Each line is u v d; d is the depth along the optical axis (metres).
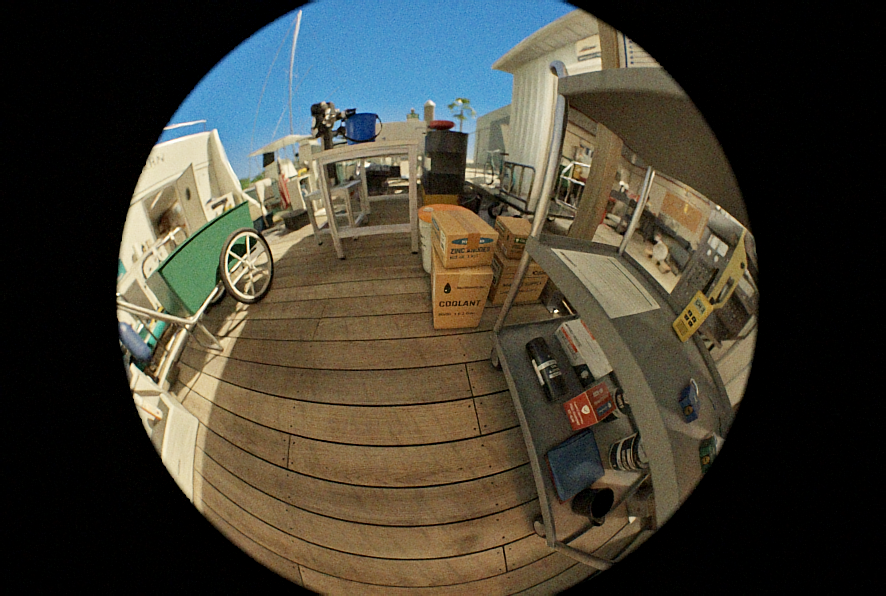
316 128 0.754
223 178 1.476
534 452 0.307
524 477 0.355
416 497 0.323
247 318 0.749
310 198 1.103
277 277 1.059
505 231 0.793
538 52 0.915
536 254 0.340
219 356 0.519
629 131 0.123
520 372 0.500
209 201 1.320
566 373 0.484
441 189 2.185
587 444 0.287
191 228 1.064
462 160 1.961
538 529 0.174
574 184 3.857
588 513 0.111
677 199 1.748
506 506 0.286
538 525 0.186
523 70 1.606
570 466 0.254
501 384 0.615
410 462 0.410
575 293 0.243
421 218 0.881
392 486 0.345
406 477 0.372
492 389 0.601
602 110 0.117
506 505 0.289
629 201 2.087
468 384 0.618
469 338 0.771
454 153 1.845
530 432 0.347
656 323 0.195
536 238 0.350
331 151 0.698
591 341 0.494
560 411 0.395
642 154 0.170
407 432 0.484
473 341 0.760
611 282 0.283
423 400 0.569
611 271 0.319
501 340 0.589
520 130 2.690
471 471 0.391
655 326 0.190
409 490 0.340
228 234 0.572
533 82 1.615
